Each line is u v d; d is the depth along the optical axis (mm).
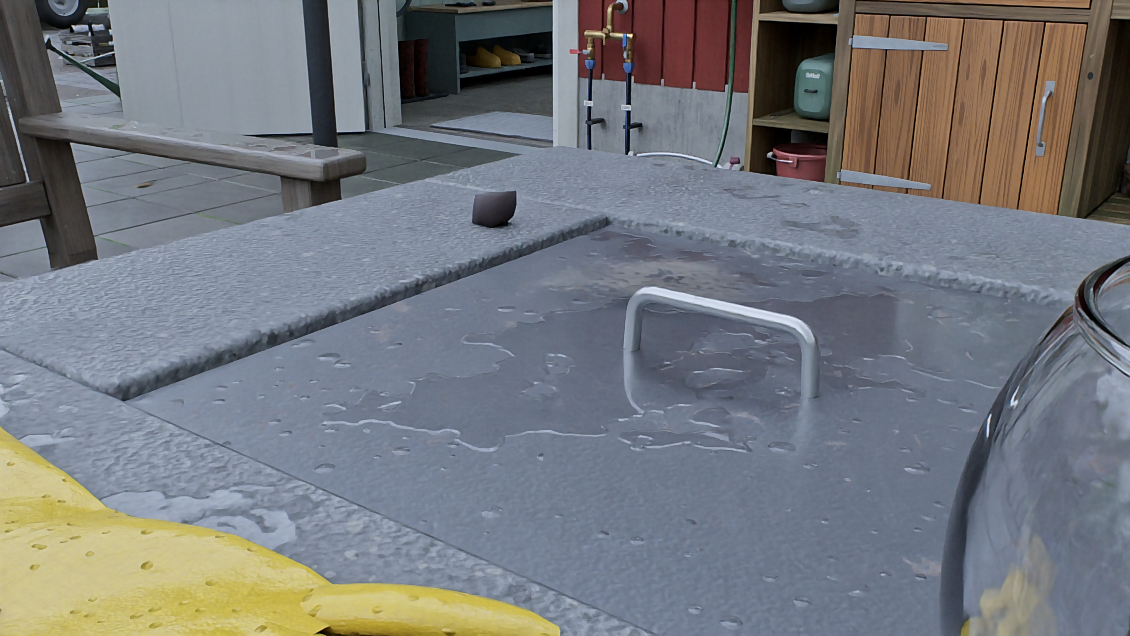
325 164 1145
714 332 579
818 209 805
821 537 383
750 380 517
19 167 1432
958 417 478
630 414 481
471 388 508
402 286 637
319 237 731
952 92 2717
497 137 4729
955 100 2718
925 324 591
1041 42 2563
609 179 903
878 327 587
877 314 607
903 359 543
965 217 782
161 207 3536
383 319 599
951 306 620
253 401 494
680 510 401
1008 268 663
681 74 3842
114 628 295
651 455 443
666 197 842
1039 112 2606
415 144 4578
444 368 531
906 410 485
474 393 503
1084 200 2679
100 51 7237
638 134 4027
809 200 832
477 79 6592
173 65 4580
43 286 629
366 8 4704
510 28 6226
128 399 501
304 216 785
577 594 350
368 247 708
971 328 585
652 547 376
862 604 344
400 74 5748
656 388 508
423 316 604
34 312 586
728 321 596
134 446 433
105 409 467
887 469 431
